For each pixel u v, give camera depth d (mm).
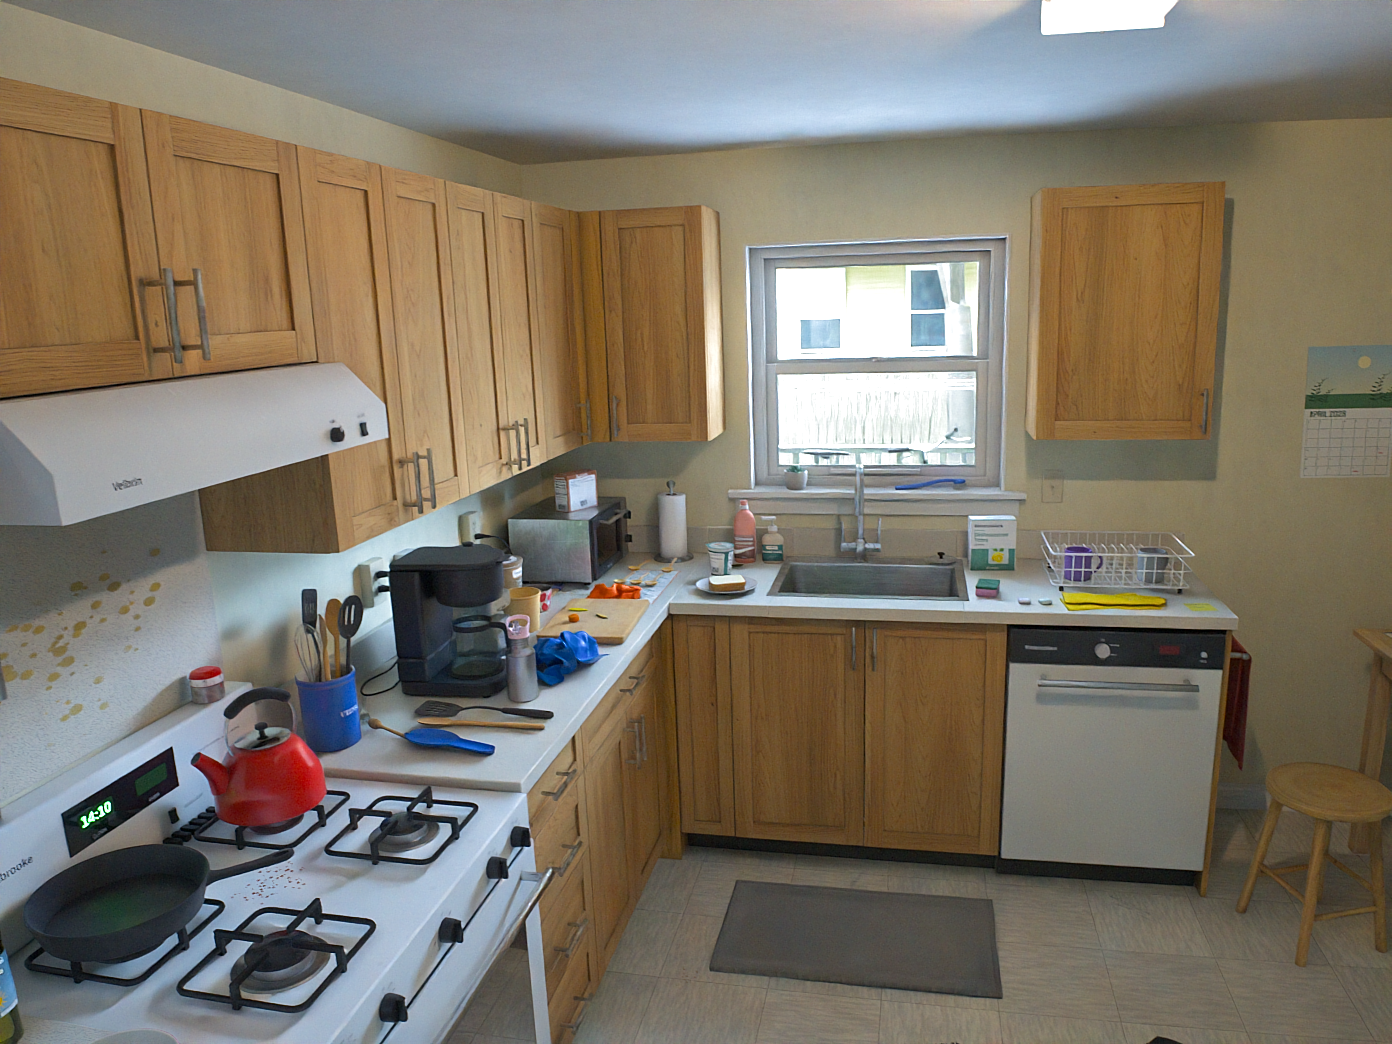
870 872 3234
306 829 1829
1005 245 3355
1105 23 1660
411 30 1806
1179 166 3128
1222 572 3371
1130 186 2897
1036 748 2989
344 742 2127
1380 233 3046
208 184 1555
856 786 3164
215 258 1576
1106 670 2894
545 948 2212
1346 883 3034
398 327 2139
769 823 3257
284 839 1795
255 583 2154
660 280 3255
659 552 3759
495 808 1891
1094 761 2961
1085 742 2954
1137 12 1594
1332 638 3340
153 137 1426
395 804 1917
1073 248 2974
